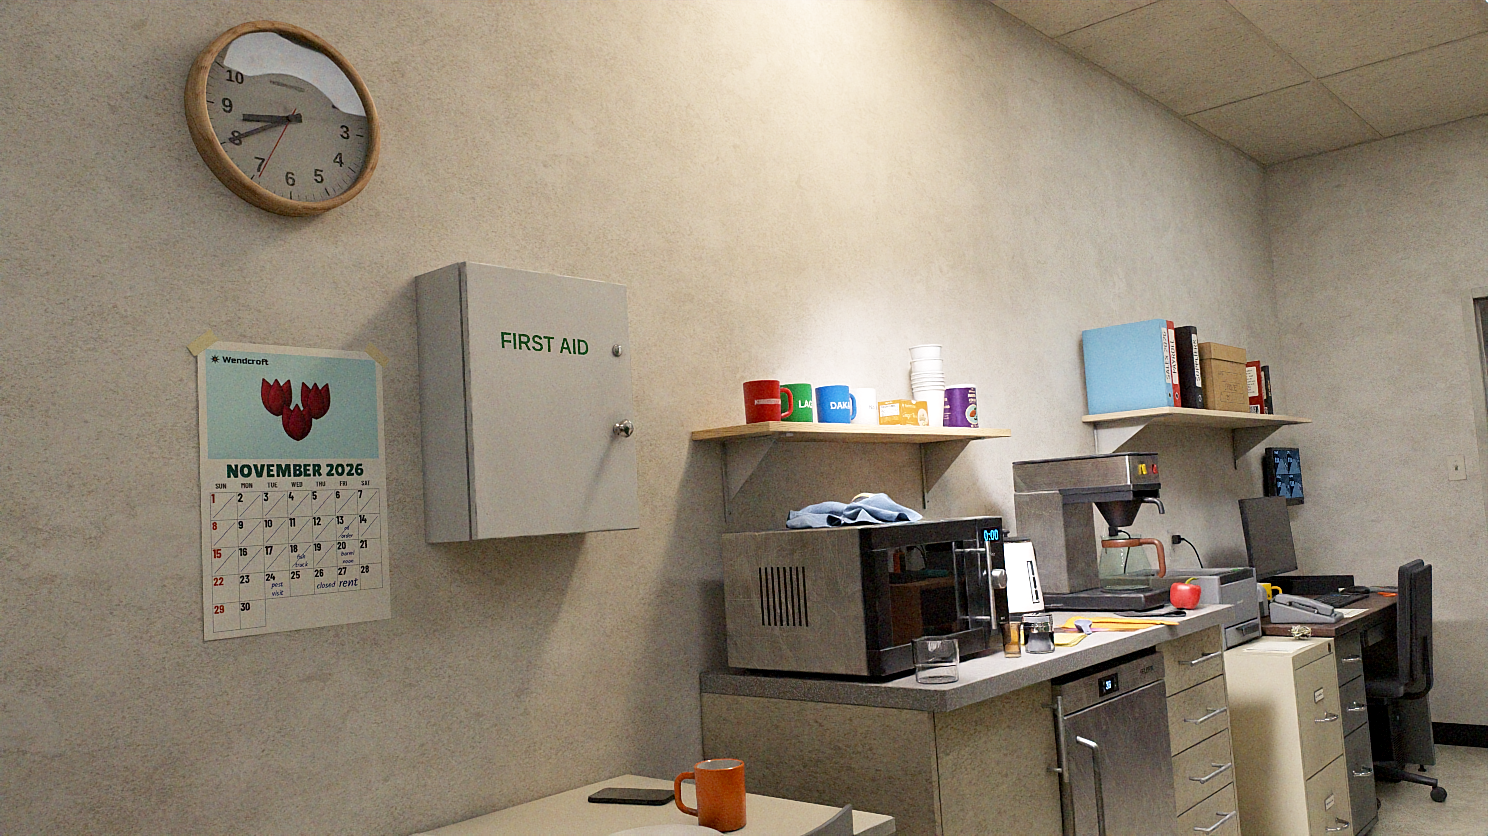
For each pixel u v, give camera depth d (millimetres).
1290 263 5584
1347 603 4295
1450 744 5092
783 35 2799
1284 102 4734
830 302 2836
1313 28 3978
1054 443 3675
